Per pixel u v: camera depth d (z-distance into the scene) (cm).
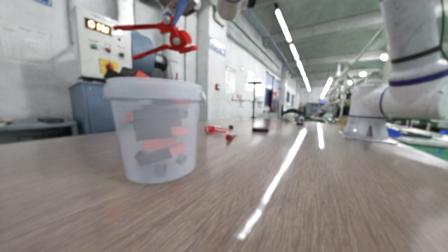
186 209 19.7
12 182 23.3
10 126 61.5
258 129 82.4
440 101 43.0
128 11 119.7
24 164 30.3
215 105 236.7
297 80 1159.4
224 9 49.3
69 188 22.7
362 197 22.8
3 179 24.0
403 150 50.6
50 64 98.6
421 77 44.9
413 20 42.0
